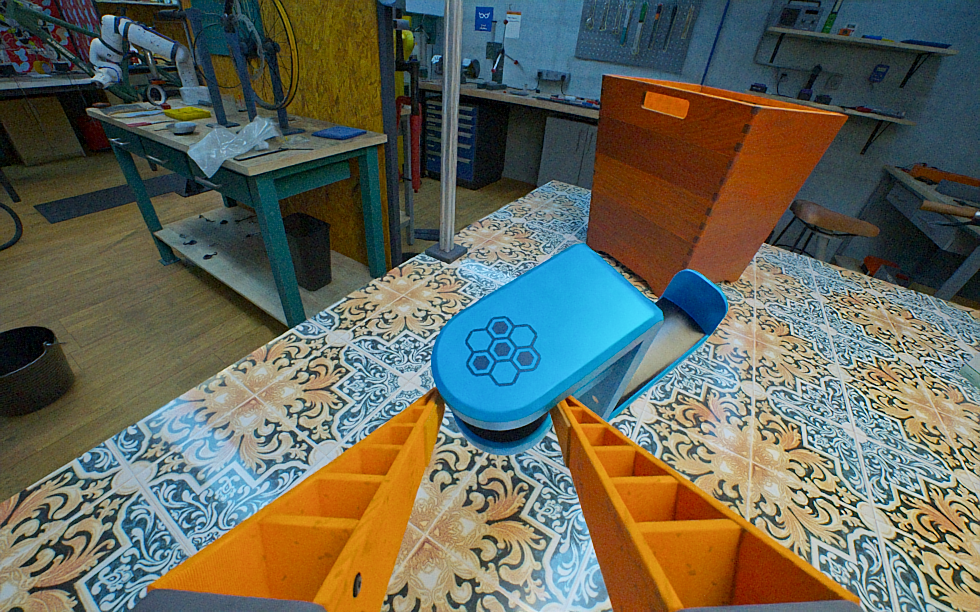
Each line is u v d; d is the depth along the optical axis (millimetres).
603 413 219
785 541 333
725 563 61
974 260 1334
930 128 2141
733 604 61
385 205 1703
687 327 279
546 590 293
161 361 1579
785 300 701
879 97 2208
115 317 1778
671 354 270
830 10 2146
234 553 58
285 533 63
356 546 57
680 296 286
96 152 3956
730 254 647
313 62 1524
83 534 287
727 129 467
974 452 430
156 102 1887
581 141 2801
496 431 158
